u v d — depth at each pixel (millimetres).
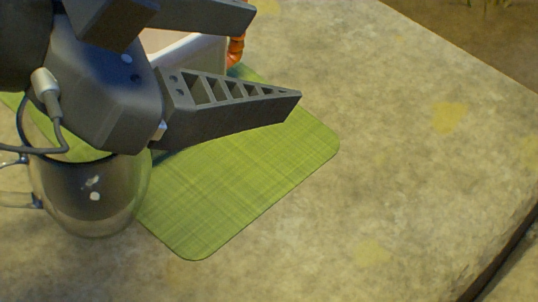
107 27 500
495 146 925
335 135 921
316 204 882
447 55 983
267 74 959
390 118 937
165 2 635
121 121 544
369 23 1001
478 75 971
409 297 836
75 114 550
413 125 934
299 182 892
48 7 542
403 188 895
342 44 984
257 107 606
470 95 957
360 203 885
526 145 927
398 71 969
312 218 874
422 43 990
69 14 507
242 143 912
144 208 870
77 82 541
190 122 570
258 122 621
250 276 841
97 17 494
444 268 853
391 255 857
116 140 552
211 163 899
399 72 968
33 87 554
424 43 990
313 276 843
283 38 985
